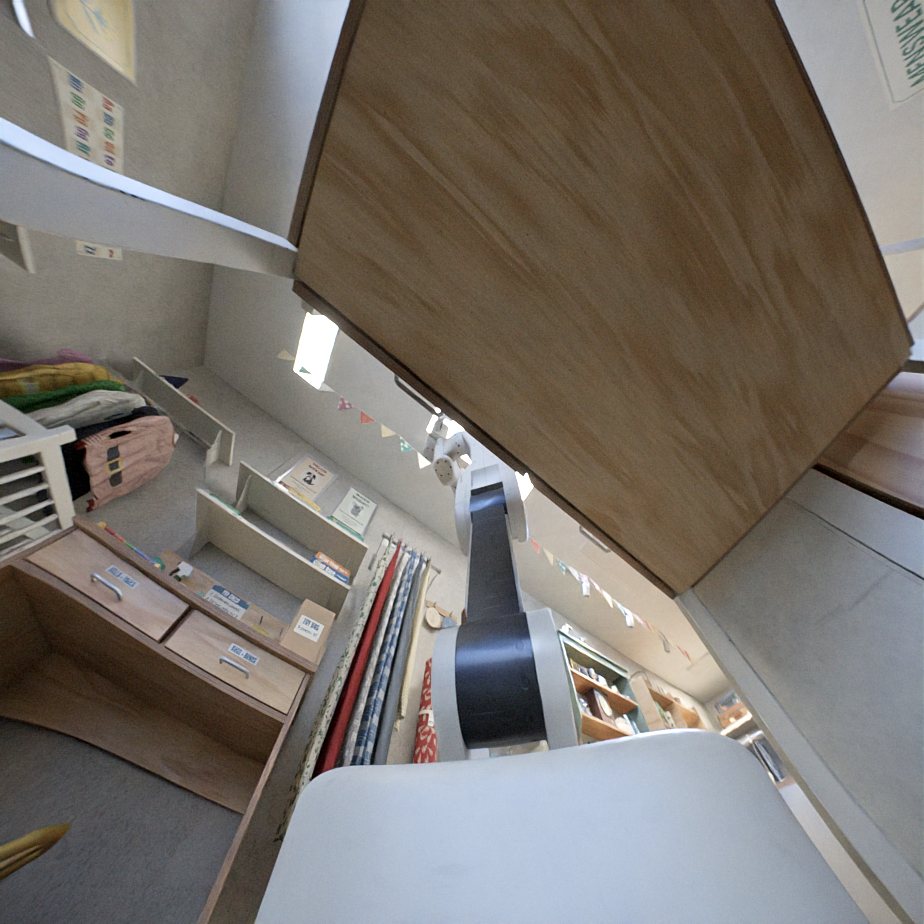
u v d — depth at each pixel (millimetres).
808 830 1458
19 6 664
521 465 502
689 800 136
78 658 709
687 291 378
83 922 530
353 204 352
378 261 378
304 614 1002
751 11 258
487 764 185
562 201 345
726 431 458
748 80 281
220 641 757
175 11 997
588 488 511
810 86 284
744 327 392
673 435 465
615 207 344
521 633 329
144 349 1537
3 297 896
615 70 289
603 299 388
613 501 521
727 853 116
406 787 183
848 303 367
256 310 1911
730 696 3371
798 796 1557
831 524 469
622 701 2346
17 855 435
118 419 1021
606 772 159
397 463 2370
